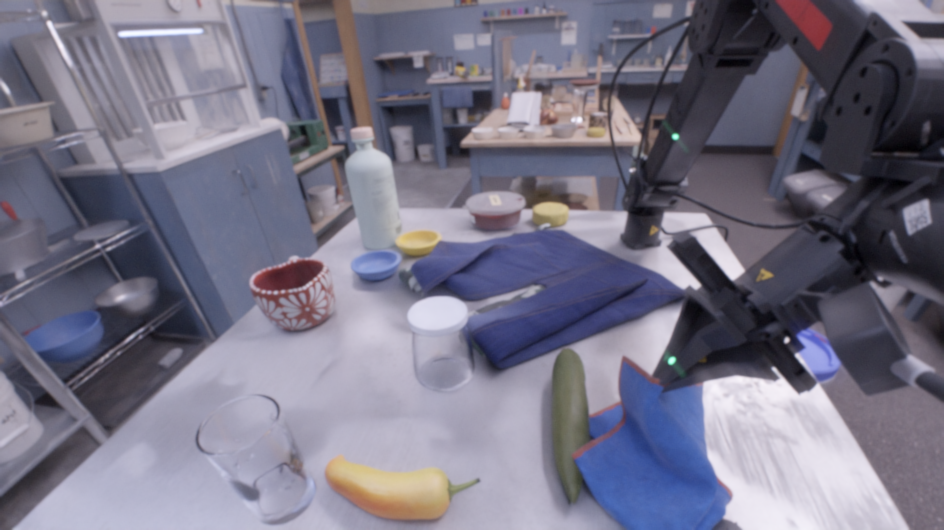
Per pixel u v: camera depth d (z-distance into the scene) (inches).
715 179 149.88
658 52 160.80
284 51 117.69
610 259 26.00
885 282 9.87
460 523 12.79
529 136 64.68
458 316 16.13
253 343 21.38
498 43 87.61
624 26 157.93
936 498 46.97
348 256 29.32
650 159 23.08
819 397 15.89
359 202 27.83
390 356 19.77
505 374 18.23
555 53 169.08
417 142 203.84
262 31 110.67
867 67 8.36
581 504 13.03
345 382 18.47
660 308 21.61
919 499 47.11
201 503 13.87
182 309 81.93
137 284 74.77
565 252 27.19
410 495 12.17
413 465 14.66
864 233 8.98
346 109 175.40
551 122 73.24
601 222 31.49
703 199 133.40
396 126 201.00
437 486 12.25
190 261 73.34
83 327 65.78
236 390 18.48
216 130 80.88
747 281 10.73
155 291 71.77
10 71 59.02
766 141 172.07
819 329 74.98
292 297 20.15
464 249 27.63
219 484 14.46
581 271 24.78
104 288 76.98
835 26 9.55
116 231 63.74
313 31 181.62
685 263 10.68
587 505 12.99
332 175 152.43
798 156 119.40
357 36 160.36
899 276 8.29
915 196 8.03
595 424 15.30
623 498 12.42
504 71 91.29
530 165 66.67
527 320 19.08
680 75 150.40
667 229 29.76
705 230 29.28
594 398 16.72
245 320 23.28
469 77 157.11
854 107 8.69
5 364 62.42
